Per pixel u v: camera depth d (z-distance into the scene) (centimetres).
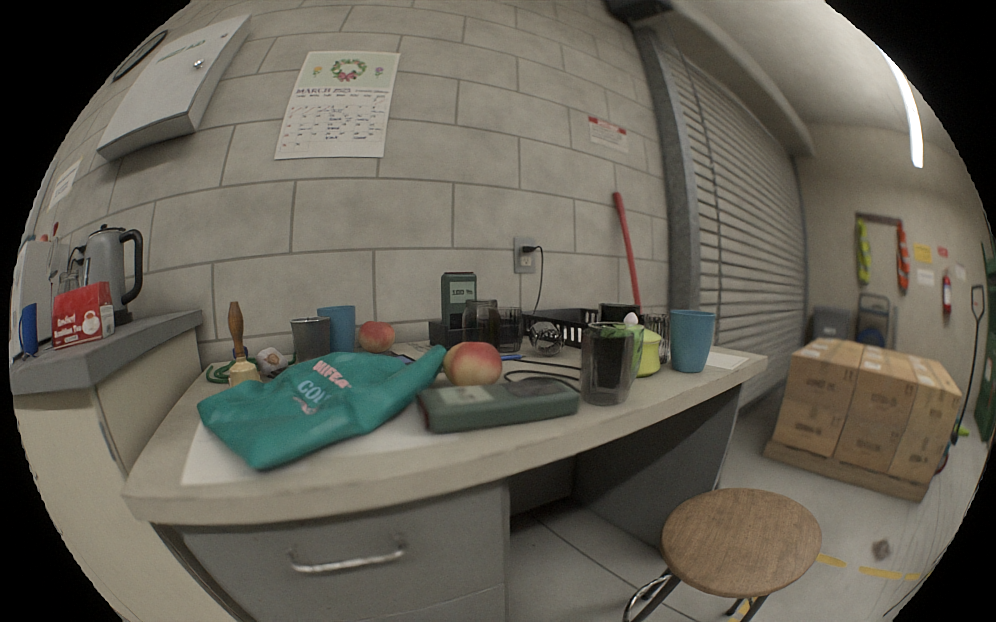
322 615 27.8
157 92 23.5
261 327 71.0
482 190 93.3
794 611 42.1
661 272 138.5
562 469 125.2
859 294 229.6
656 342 56.4
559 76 97.1
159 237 50.5
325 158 69.9
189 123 40.5
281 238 69.5
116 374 21.9
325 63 59.0
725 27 109.3
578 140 106.3
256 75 49.5
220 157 54.4
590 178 111.6
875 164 156.2
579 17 94.2
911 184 116.3
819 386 119.9
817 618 31.7
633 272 117.6
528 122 95.5
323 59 58.1
